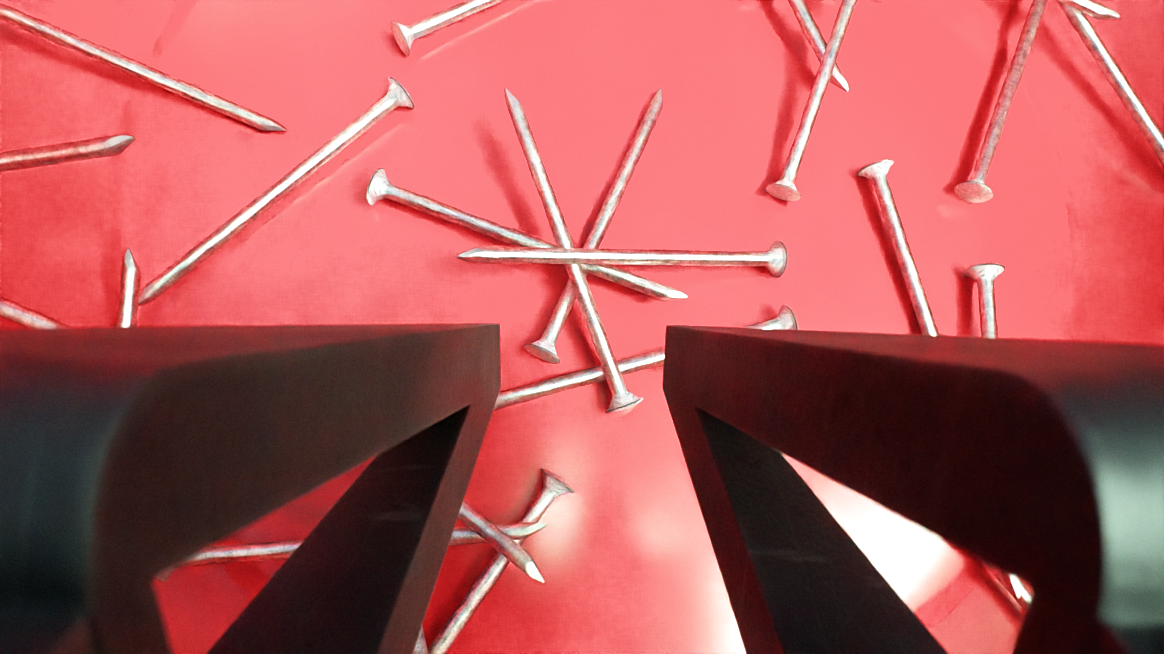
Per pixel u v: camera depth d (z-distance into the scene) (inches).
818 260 6.47
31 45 6.30
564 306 5.92
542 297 6.14
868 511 5.97
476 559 5.58
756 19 7.02
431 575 3.03
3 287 5.80
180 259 5.79
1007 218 6.76
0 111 6.13
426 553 2.93
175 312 5.80
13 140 6.09
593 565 5.65
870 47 7.07
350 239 6.09
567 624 5.53
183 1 6.54
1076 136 7.15
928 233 6.64
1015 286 6.60
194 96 6.05
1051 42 7.40
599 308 6.16
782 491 3.07
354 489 3.05
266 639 2.46
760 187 6.59
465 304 6.05
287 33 6.49
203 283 5.88
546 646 5.48
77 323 5.79
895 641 2.49
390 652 2.56
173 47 6.35
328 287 5.98
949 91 7.04
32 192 6.00
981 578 6.00
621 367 5.89
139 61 6.37
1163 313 6.77
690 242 6.39
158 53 6.36
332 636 2.47
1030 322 6.53
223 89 6.30
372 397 2.24
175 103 6.23
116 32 6.42
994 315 6.25
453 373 3.18
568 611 5.56
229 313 5.84
